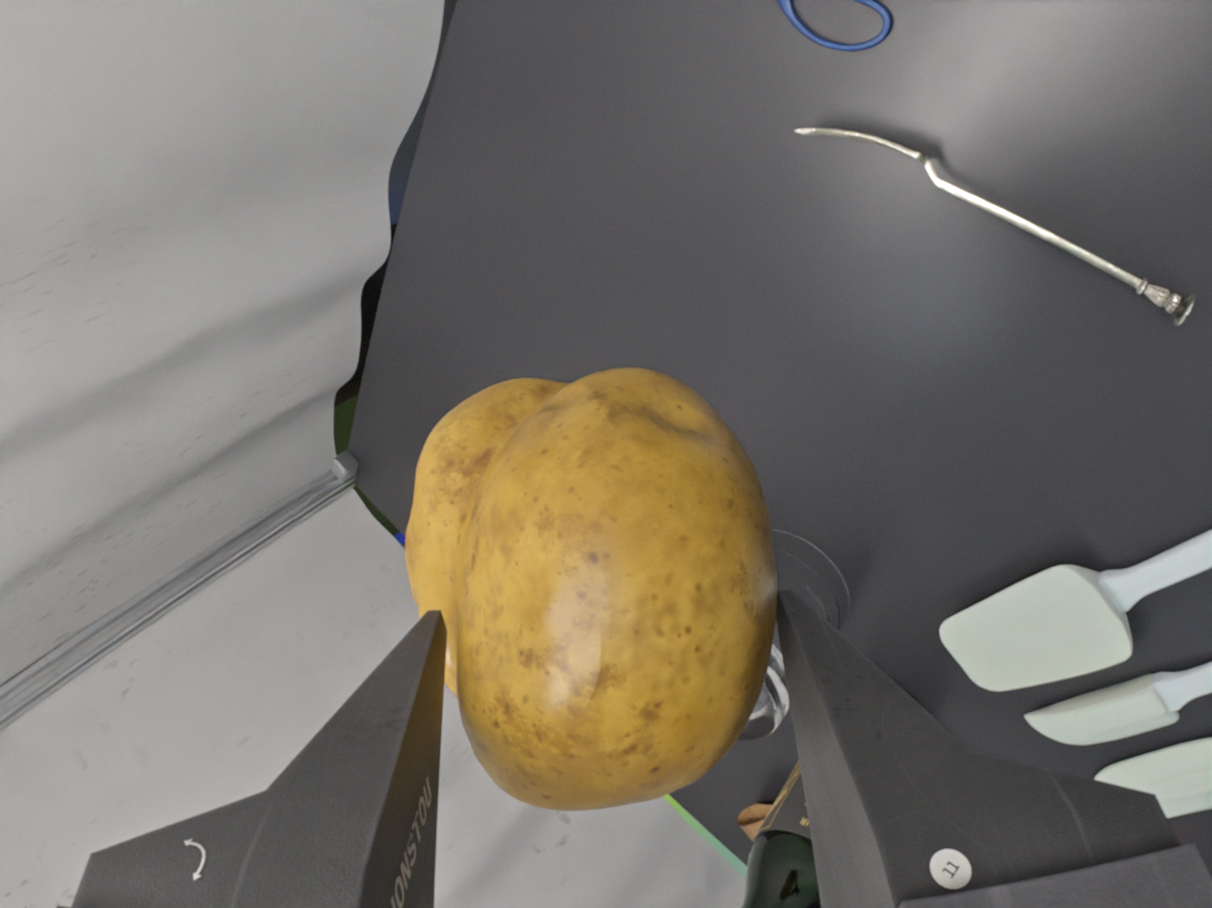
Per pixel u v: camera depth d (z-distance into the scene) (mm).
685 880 623
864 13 265
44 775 477
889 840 80
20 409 334
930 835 80
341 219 455
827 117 296
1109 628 311
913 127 277
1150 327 259
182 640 576
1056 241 257
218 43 288
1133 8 211
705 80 318
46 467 393
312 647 620
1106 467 295
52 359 337
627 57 333
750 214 339
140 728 529
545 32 351
